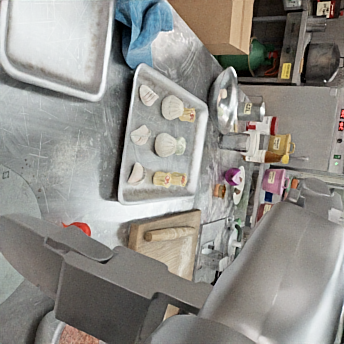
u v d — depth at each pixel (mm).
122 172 586
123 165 586
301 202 167
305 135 2711
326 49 2817
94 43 499
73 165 501
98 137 546
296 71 2768
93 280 114
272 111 2833
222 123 1076
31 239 129
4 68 354
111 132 576
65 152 482
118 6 503
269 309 94
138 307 111
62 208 493
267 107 2853
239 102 1278
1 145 387
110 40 505
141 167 651
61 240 126
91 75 502
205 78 942
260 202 1587
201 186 1040
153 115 700
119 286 111
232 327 90
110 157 584
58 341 429
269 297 97
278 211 135
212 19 2076
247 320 91
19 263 135
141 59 627
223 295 100
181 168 875
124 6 496
